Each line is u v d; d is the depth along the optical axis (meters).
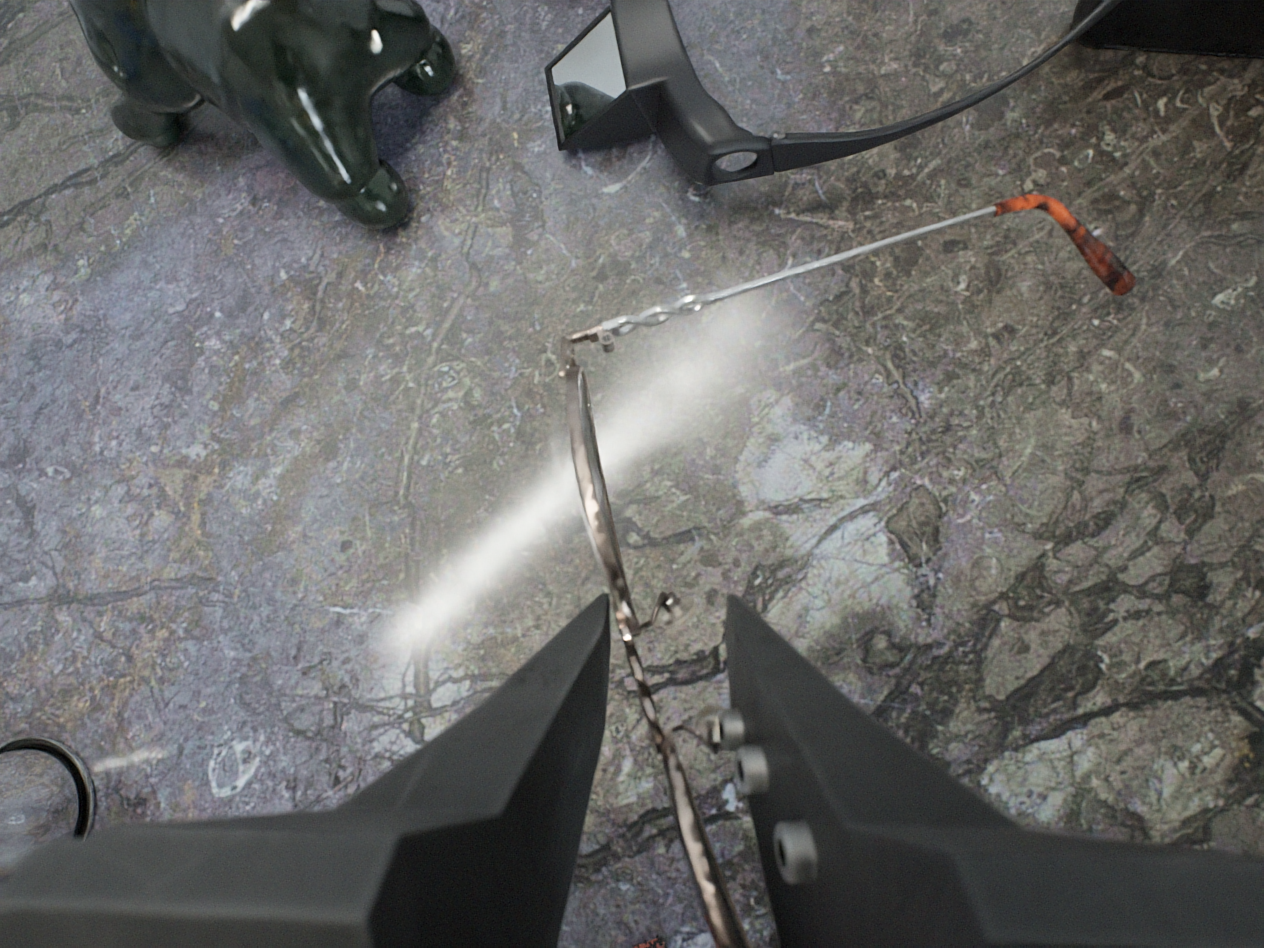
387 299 0.224
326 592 0.213
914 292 0.207
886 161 0.213
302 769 0.207
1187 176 0.204
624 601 0.116
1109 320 0.201
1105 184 0.206
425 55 0.216
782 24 0.223
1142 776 0.185
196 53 0.180
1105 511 0.194
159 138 0.231
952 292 0.206
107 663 0.217
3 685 0.220
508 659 0.205
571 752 0.094
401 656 0.208
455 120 0.230
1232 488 0.192
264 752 0.209
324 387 0.222
